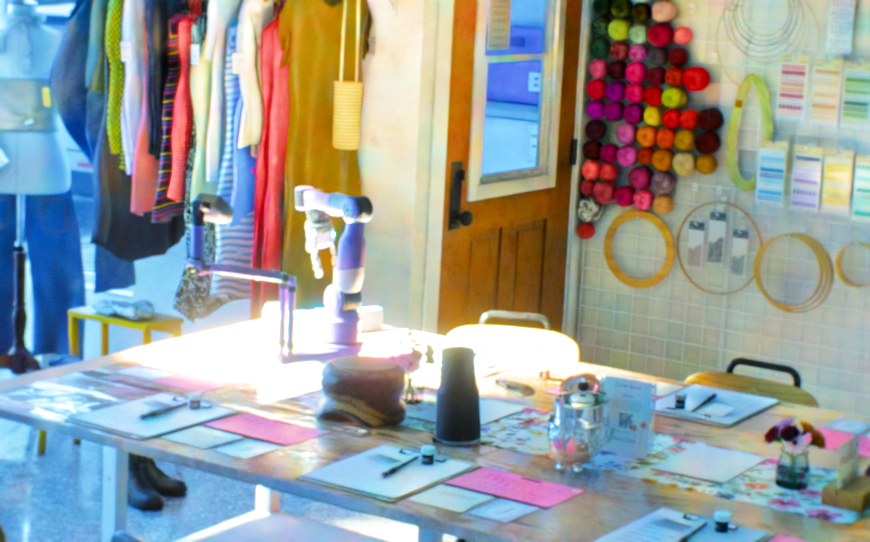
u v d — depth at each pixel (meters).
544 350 5.214
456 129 6.412
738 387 4.793
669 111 6.899
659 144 6.935
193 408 4.247
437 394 4.082
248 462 3.875
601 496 3.762
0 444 6.609
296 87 5.899
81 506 5.960
